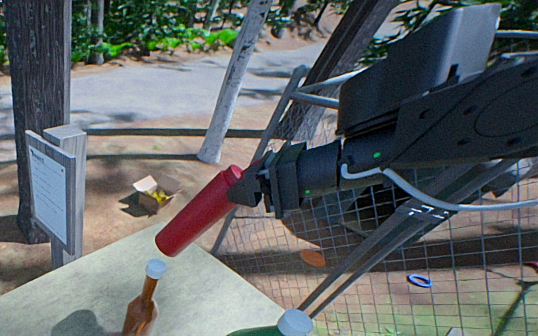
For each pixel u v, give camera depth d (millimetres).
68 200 776
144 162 3497
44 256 2340
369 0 3213
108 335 637
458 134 206
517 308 2019
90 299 702
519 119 186
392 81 239
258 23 2534
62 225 875
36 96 1612
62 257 1038
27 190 2137
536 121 182
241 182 332
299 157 306
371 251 2459
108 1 10797
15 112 1815
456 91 204
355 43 3425
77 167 800
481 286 2166
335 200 2630
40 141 751
